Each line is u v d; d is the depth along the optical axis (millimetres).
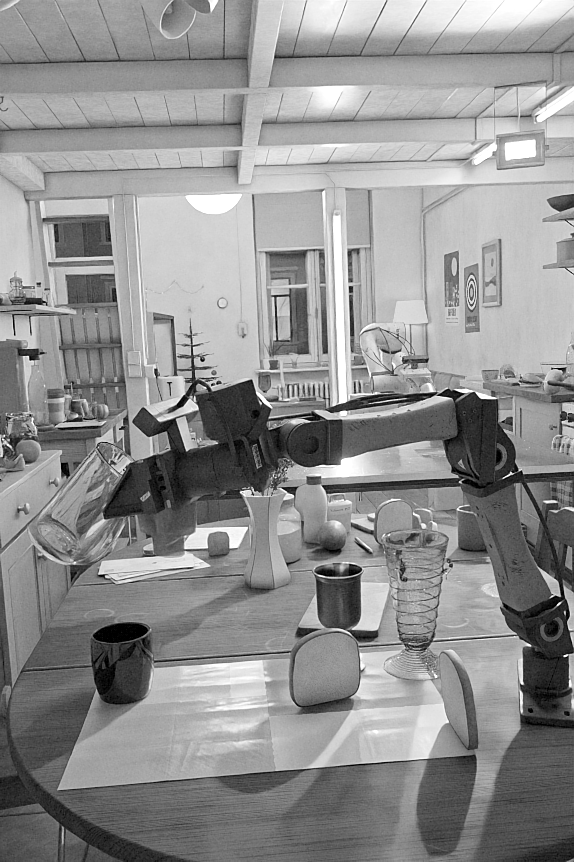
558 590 1596
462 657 1296
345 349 4734
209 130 3643
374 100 3366
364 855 821
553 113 3713
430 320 8530
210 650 1372
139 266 4629
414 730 1066
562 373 4311
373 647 1352
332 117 3620
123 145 3623
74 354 5119
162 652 1372
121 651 1161
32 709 1180
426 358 3635
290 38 2618
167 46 2634
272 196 8509
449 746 1023
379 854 821
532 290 5699
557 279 5267
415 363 3645
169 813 908
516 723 1076
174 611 1574
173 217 8404
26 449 2713
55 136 3596
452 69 2836
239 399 961
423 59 2824
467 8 2428
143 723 1120
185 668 1298
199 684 1235
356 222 8606
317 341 8828
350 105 3438
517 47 2799
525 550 1089
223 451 976
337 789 940
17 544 2356
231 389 954
